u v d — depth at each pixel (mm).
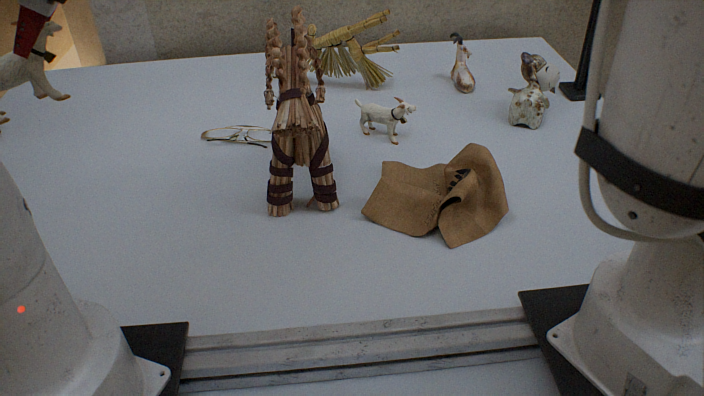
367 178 787
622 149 271
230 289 620
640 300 410
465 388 509
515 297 598
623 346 413
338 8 1167
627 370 417
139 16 1134
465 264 642
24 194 779
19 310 331
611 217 702
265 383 513
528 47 1163
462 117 922
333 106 965
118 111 977
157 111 971
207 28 1166
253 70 1099
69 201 762
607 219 699
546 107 861
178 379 473
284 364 496
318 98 619
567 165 801
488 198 710
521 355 526
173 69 1118
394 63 1107
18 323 334
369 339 519
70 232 707
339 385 516
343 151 846
